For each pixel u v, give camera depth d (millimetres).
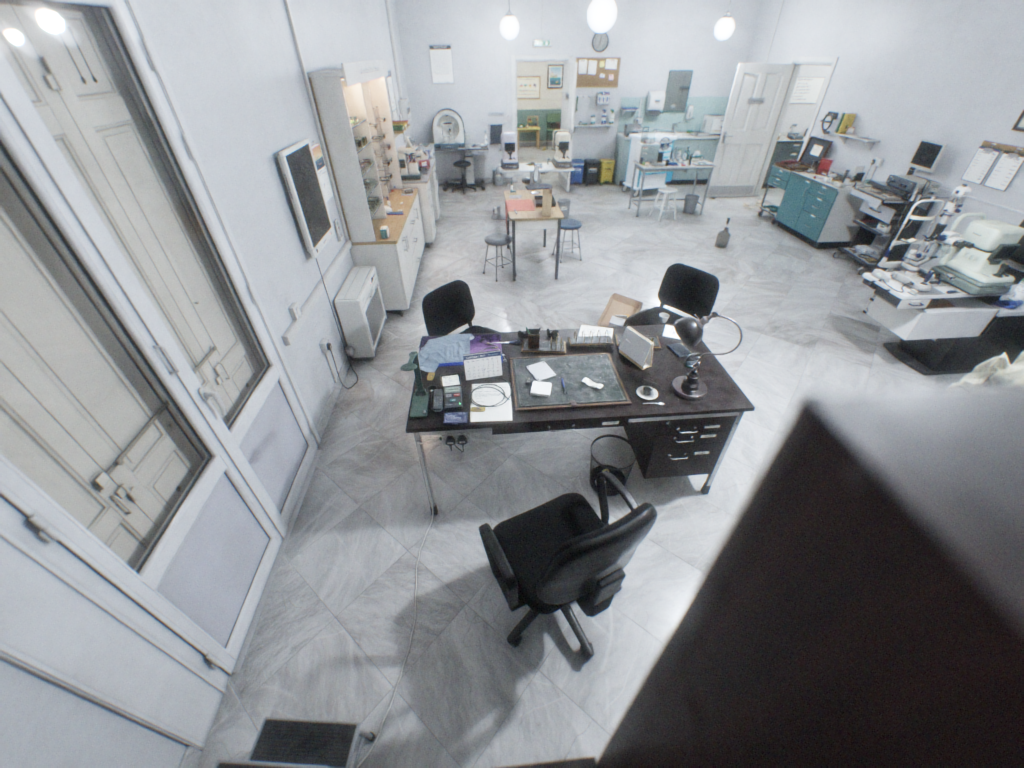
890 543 184
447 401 2124
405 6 6923
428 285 4927
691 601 385
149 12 1591
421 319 4305
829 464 216
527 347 2521
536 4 7050
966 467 191
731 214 7019
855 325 4180
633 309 3888
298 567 2239
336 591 2139
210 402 1800
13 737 1015
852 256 5249
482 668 1868
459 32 7195
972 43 4183
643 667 1867
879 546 189
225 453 1895
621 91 7938
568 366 2372
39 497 1100
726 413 2162
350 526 2434
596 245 5910
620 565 1566
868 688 198
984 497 178
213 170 1947
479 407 2121
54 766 1105
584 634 1885
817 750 233
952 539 162
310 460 2771
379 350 3864
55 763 1108
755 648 289
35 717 1069
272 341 2381
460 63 7466
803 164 6354
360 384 3471
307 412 2782
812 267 5302
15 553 1040
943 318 3179
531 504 2548
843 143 5809
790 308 4459
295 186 2651
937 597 164
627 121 8254
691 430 2224
